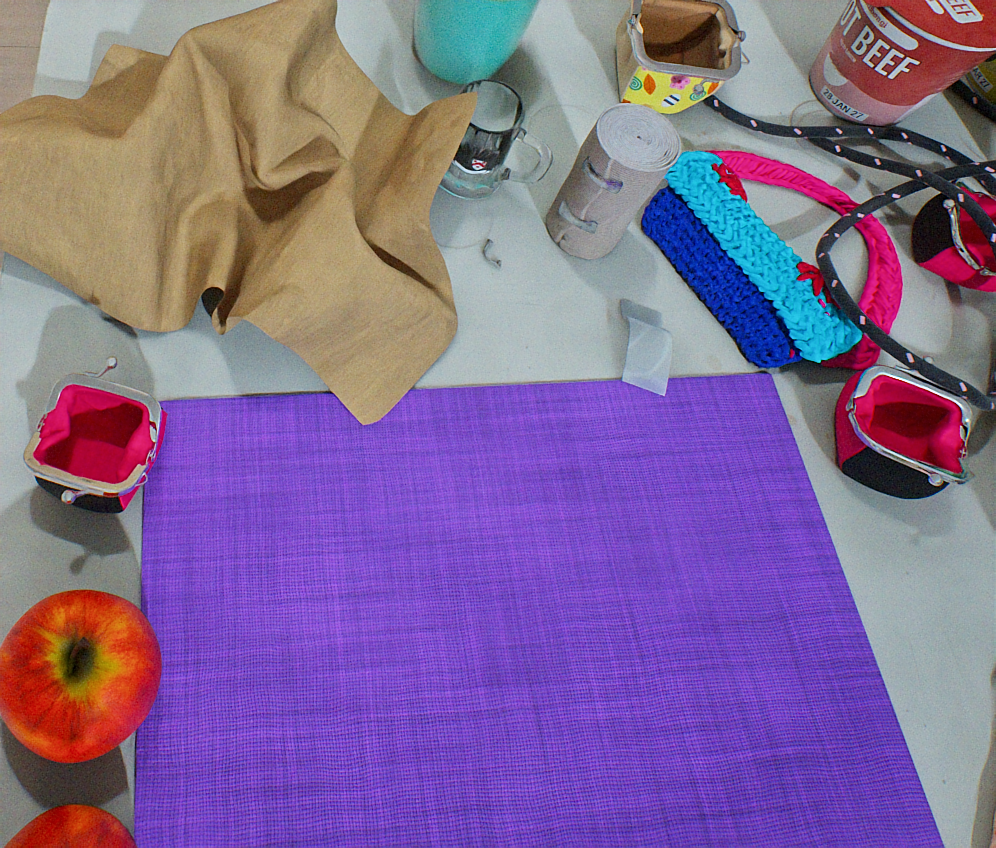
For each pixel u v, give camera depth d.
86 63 0.631
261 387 0.512
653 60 0.608
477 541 0.473
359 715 0.425
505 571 0.465
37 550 0.455
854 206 0.603
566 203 0.551
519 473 0.494
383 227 0.531
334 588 0.455
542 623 0.453
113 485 0.433
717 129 0.644
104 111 0.606
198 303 0.537
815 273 0.549
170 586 0.449
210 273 0.511
